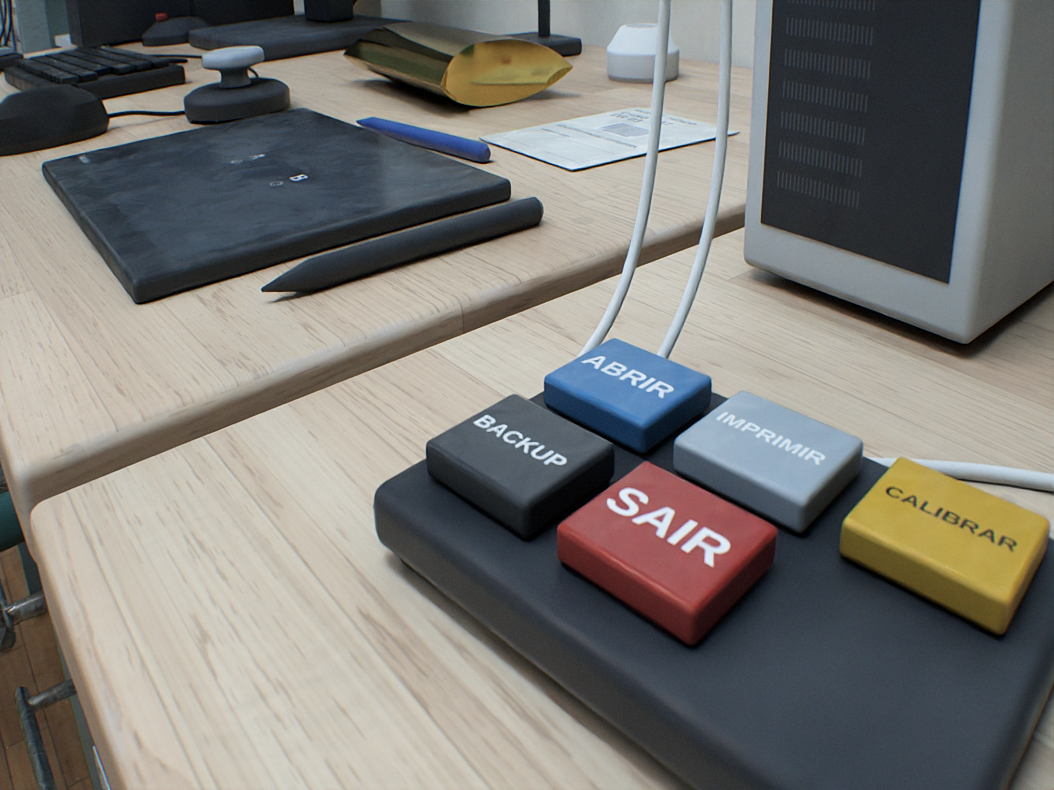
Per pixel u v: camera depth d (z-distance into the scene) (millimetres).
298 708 167
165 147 561
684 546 161
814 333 305
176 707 168
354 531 216
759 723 137
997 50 250
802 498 173
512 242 398
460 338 311
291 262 387
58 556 210
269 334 320
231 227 400
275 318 333
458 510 189
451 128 615
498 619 172
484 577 173
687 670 147
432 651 180
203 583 200
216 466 243
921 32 268
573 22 1016
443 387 279
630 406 206
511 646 171
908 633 151
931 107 271
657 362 225
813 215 317
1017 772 146
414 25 780
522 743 159
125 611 192
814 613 157
